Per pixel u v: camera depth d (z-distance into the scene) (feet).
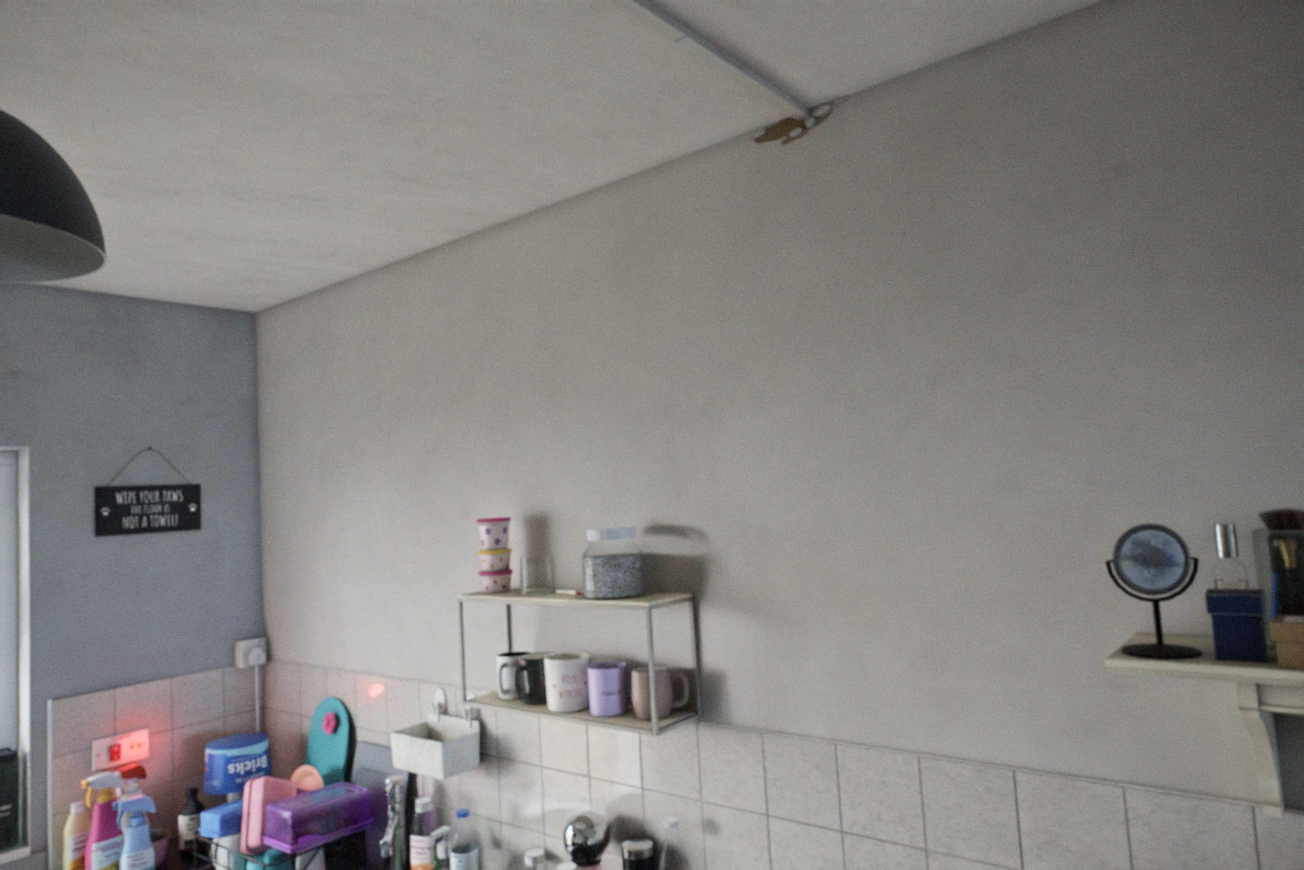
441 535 7.510
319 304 8.842
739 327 5.605
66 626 8.007
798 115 5.269
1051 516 4.391
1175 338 4.066
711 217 5.764
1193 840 3.962
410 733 7.303
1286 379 3.799
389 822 6.948
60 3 3.812
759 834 5.405
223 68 4.431
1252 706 3.369
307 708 8.780
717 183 5.739
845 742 5.063
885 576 4.942
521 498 6.878
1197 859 3.951
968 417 4.664
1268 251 3.849
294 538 9.058
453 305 7.470
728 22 4.277
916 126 4.882
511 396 6.977
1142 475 4.140
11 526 7.996
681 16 4.198
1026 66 4.514
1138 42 4.190
